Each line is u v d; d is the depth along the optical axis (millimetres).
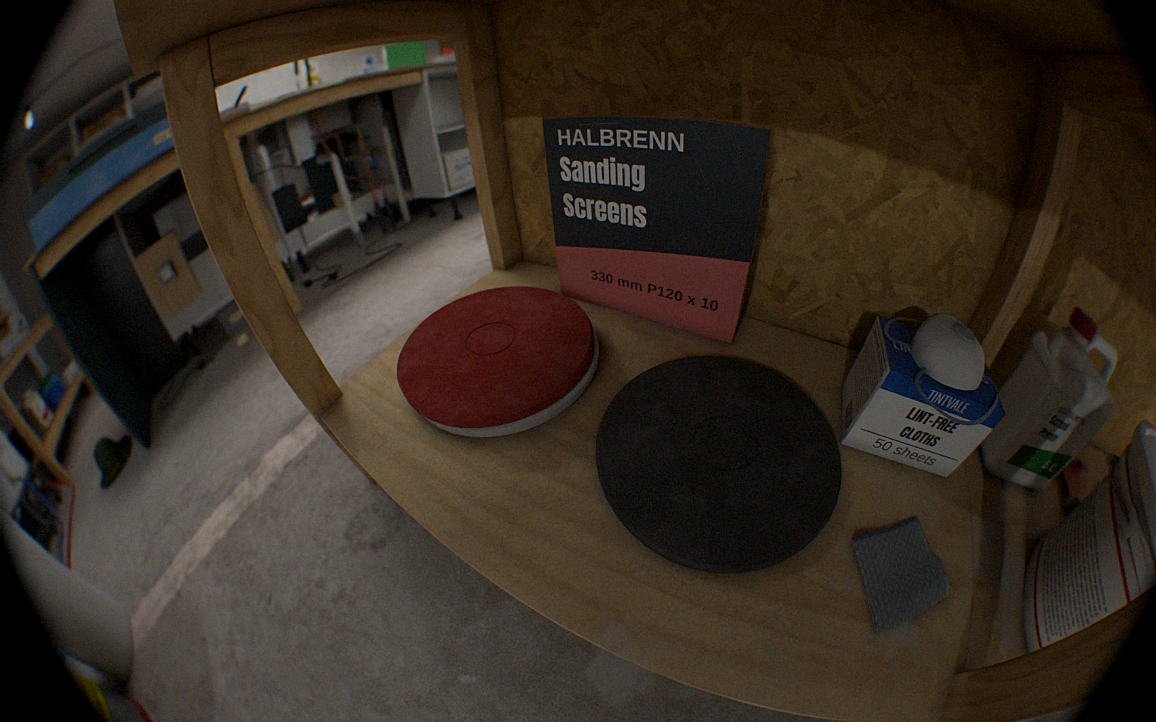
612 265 588
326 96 935
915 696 110
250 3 130
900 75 252
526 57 517
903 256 394
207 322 1258
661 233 505
